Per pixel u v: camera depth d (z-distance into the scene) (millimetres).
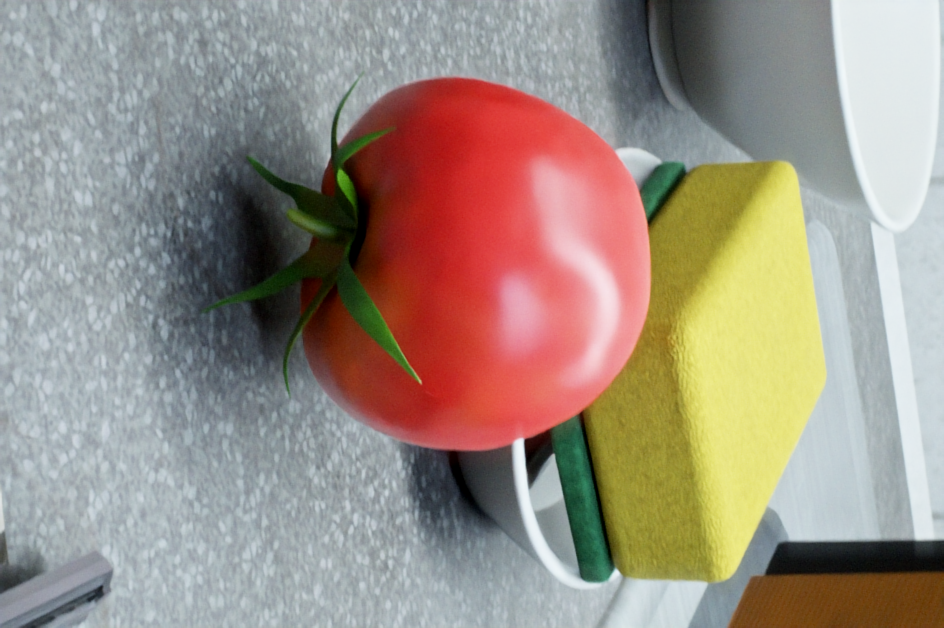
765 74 497
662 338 389
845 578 75
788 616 77
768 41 492
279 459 355
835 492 688
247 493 345
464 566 424
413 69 406
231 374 341
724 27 503
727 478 405
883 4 576
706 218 434
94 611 304
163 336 323
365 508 384
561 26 478
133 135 316
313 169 368
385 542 391
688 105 546
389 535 393
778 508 626
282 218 358
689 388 391
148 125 320
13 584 287
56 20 298
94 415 306
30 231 292
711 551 406
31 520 291
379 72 393
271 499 353
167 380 324
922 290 763
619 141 511
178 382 327
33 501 291
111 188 311
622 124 514
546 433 449
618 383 396
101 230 308
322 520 369
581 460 408
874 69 575
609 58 506
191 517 329
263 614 349
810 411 464
